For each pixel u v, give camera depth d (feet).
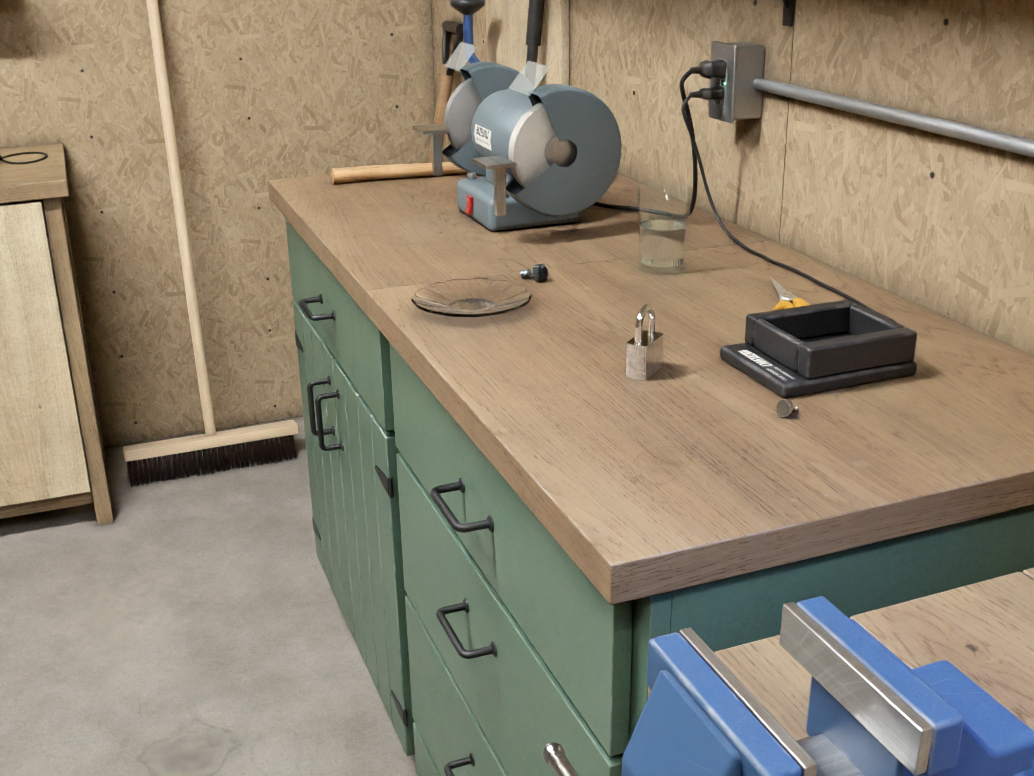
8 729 6.963
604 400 3.893
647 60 6.706
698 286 5.050
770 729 1.712
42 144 9.564
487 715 4.507
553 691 3.707
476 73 6.309
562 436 3.632
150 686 7.357
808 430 3.646
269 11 9.869
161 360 10.616
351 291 5.349
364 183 7.076
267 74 10.051
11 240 8.249
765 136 5.686
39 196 8.197
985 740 1.917
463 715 4.868
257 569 8.676
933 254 4.675
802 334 4.247
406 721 6.080
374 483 5.863
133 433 10.765
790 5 5.287
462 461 4.290
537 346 4.383
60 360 8.680
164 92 9.489
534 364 4.210
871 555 3.287
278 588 8.427
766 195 5.760
